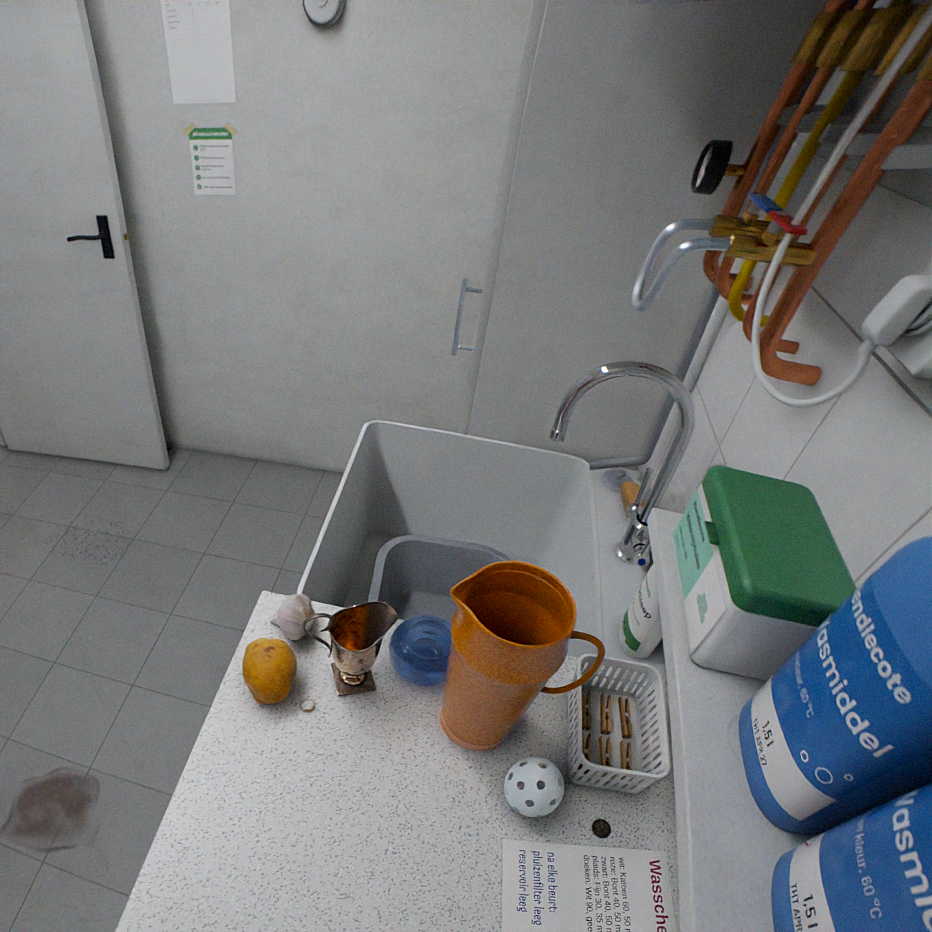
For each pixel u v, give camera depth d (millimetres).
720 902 355
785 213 490
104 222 1776
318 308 2026
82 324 2105
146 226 1937
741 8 673
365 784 740
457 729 747
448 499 1385
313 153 1632
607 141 803
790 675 382
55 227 1826
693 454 915
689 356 907
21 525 2372
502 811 712
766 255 513
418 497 1406
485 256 1733
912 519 425
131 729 1774
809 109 576
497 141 1477
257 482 2515
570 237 924
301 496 2453
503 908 634
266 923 631
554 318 1040
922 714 276
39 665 1923
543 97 786
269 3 1370
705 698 460
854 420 512
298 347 2165
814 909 311
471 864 670
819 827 365
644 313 978
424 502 1411
